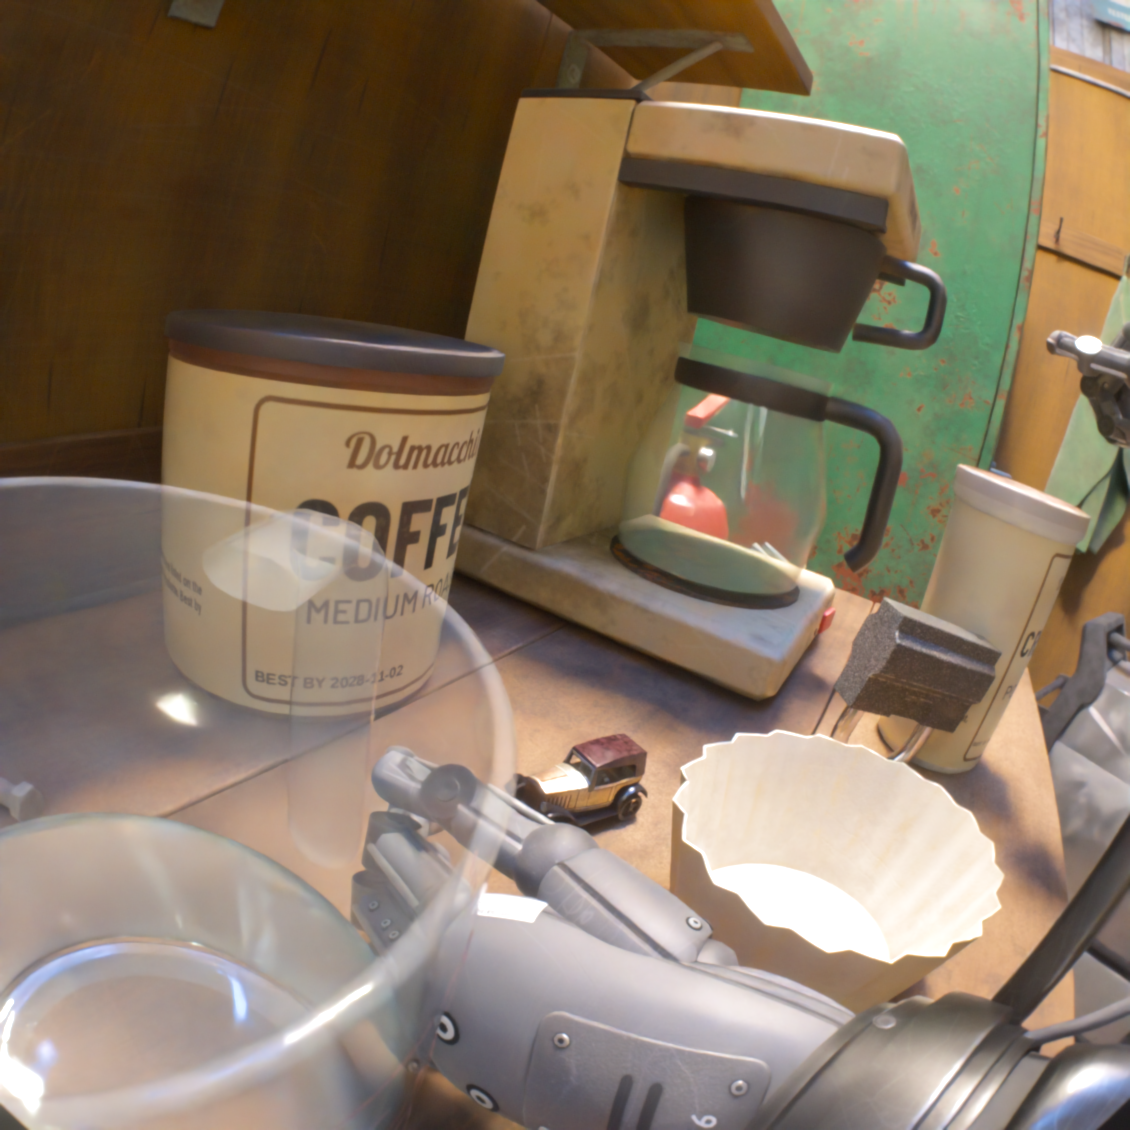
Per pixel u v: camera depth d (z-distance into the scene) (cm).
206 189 33.4
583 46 55.2
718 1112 8.0
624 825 27.6
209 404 24.4
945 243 78.1
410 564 29.4
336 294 45.4
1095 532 157.1
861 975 15.1
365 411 25.2
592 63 58.1
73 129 24.4
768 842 25.9
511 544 46.0
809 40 79.9
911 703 31.3
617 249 41.0
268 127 34.9
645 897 11.6
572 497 46.9
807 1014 9.0
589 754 26.6
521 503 45.0
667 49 53.8
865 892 24.0
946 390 82.1
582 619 43.5
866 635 30.7
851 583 93.1
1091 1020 5.9
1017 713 44.8
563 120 38.9
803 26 79.7
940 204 77.1
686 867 18.9
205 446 25.0
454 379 27.3
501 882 23.1
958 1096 5.6
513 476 45.0
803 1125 6.4
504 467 45.2
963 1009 7.2
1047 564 30.6
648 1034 9.2
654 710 37.3
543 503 44.2
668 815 28.7
